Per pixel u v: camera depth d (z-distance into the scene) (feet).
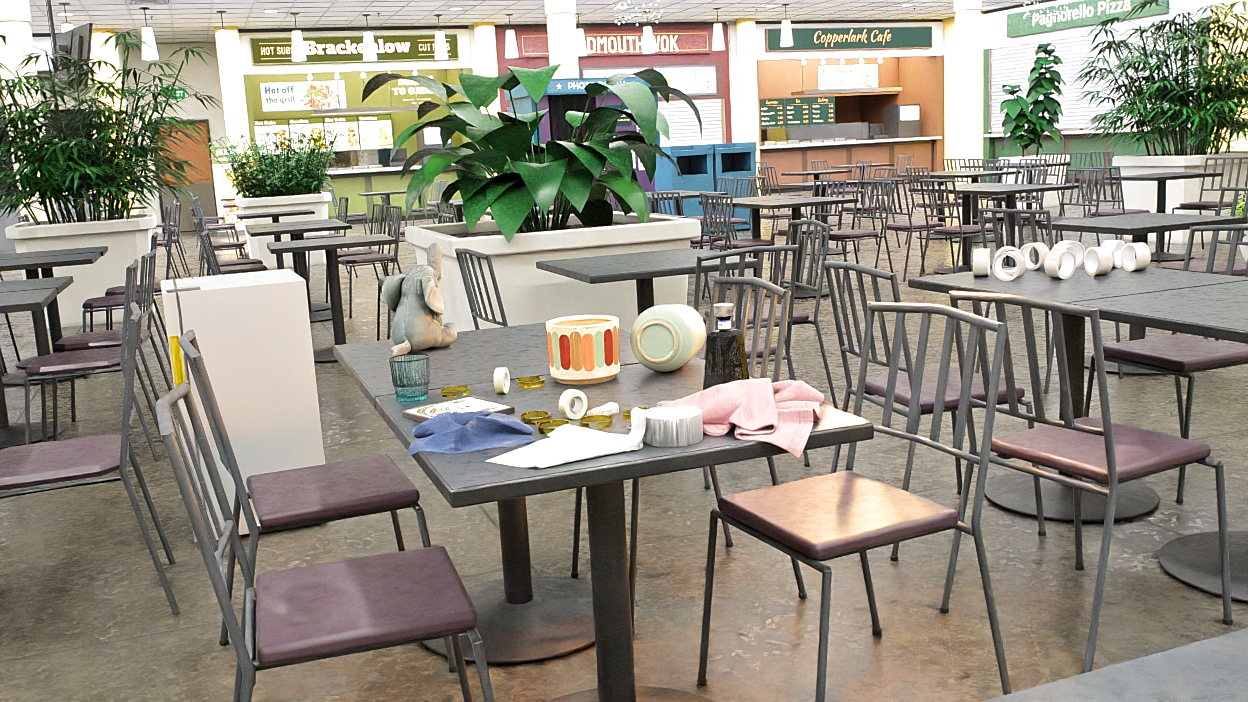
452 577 6.963
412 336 9.543
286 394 12.472
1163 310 9.725
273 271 13.576
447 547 11.901
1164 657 3.484
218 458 12.288
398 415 7.332
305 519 8.532
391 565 7.223
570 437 6.507
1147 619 9.272
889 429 8.516
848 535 7.326
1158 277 11.736
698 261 12.982
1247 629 3.639
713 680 8.651
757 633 9.432
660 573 10.866
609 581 7.308
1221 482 8.833
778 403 6.655
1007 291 11.319
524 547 9.768
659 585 10.572
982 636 9.140
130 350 10.026
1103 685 3.334
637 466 6.003
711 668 8.850
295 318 12.390
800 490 8.301
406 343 9.518
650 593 10.396
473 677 8.914
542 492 5.831
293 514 8.488
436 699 8.583
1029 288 11.444
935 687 8.348
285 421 12.511
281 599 6.753
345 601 6.672
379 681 8.928
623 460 6.006
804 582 10.454
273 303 12.276
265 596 6.813
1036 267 12.779
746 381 6.727
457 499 5.669
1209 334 8.940
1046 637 9.055
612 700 7.463
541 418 6.896
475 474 5.893
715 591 10.360
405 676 8.991
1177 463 8.718
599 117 17.967
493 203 17.377
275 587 6.949
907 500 7.944
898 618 9.569
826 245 16.309
